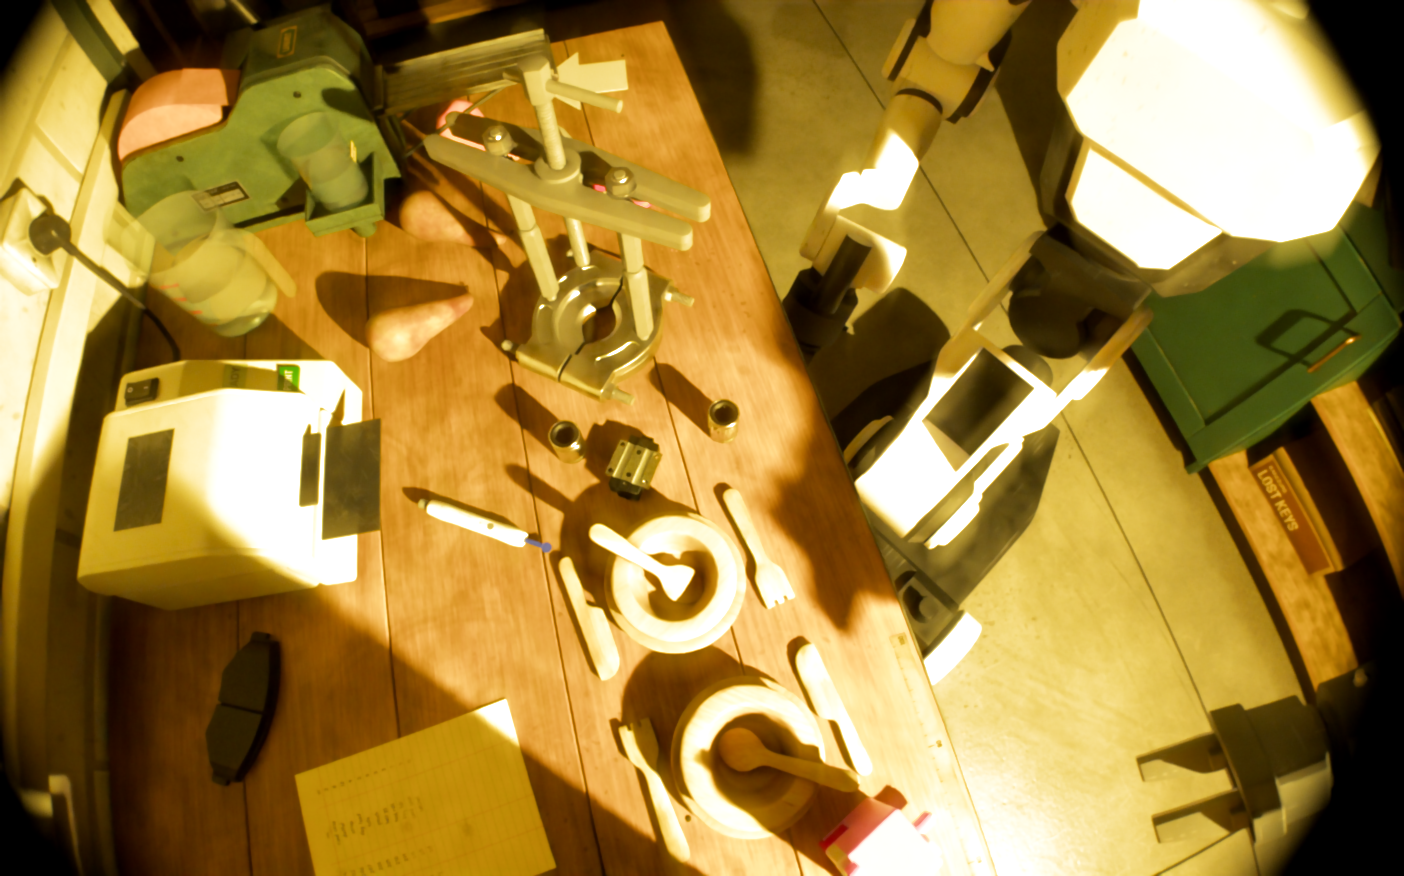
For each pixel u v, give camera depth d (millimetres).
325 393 642
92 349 696
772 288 766
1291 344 1165
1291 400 1186
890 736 558
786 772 531
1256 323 1239
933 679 1223
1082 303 704
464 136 571
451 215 777
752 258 786
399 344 701
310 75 678
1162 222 543
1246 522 1396
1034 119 2097
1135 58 462
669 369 725
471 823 539
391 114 765
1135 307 655
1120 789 1258
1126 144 515
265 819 543
